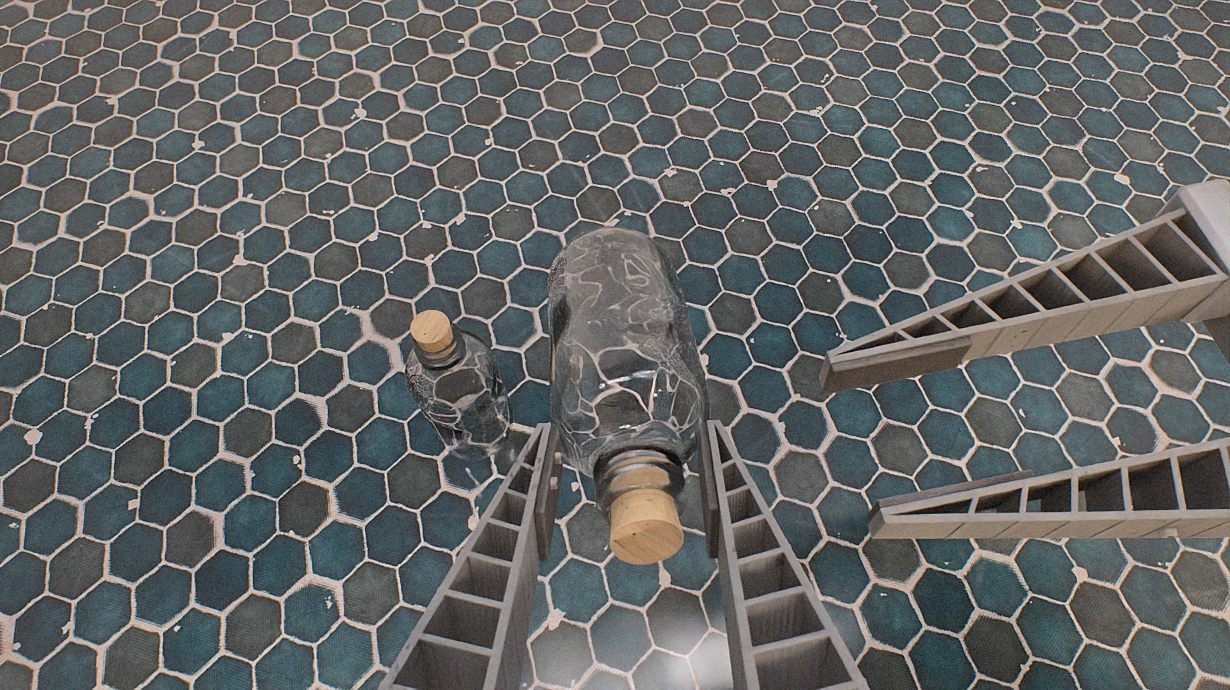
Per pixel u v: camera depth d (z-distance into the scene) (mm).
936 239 434
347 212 449
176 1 549
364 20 536
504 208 449
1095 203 446
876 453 370
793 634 127
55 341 406
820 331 404
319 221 445
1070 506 145
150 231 443
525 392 388
